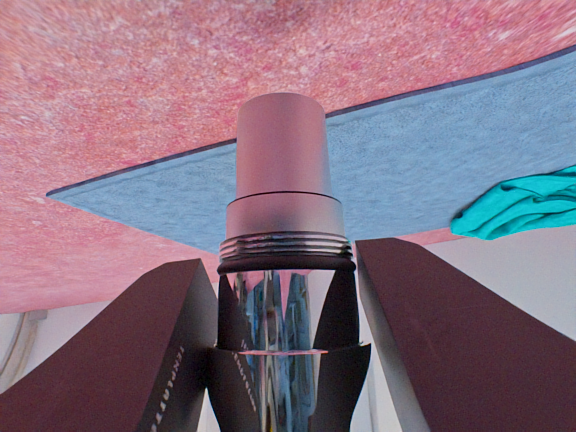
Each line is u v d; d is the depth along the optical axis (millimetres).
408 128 204
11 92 141
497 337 56
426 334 59
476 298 65
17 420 56
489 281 530
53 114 157
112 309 78
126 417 52
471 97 179
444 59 153
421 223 427
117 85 145
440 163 258
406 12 126
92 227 311
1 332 812
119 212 276
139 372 59
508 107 191
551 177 301
